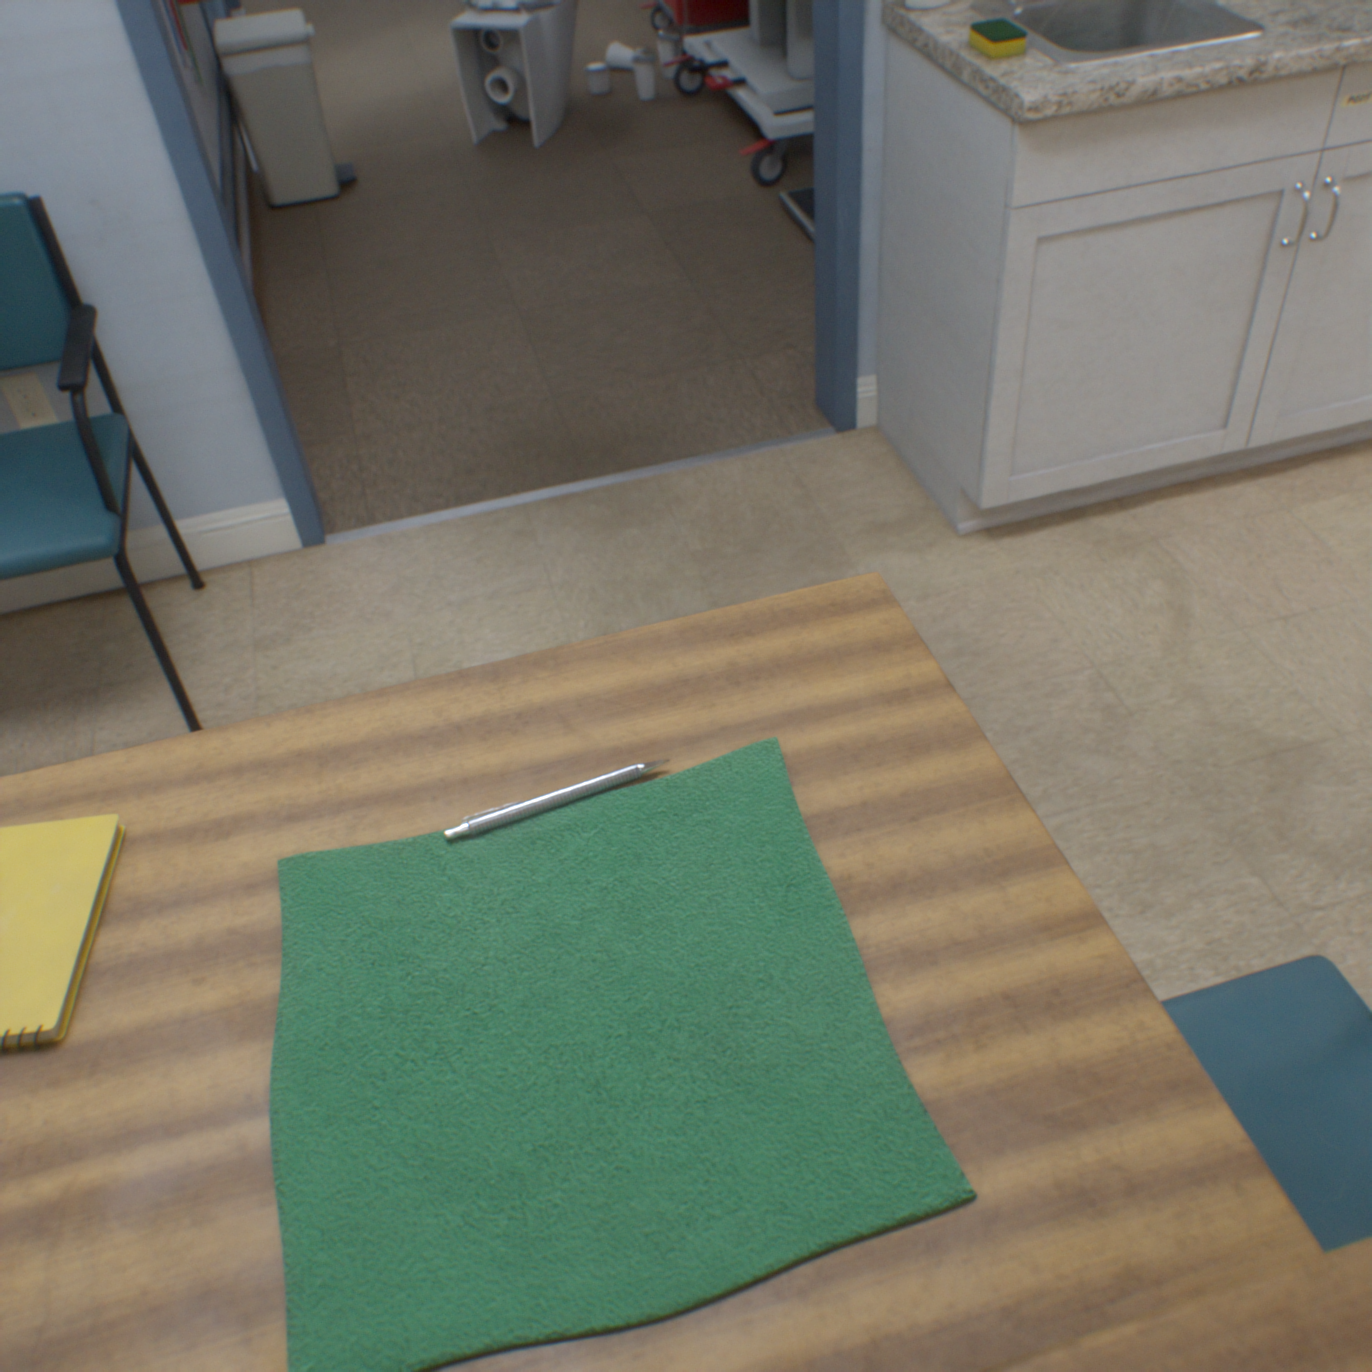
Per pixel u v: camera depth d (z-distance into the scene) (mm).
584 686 838
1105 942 668
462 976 676
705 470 2960
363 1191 592
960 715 797
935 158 2398
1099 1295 540
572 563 2733
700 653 855
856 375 2951
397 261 3900
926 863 713
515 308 3621
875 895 700
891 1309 541
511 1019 655
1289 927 1948
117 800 789
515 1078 630
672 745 793
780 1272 555
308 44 3979
